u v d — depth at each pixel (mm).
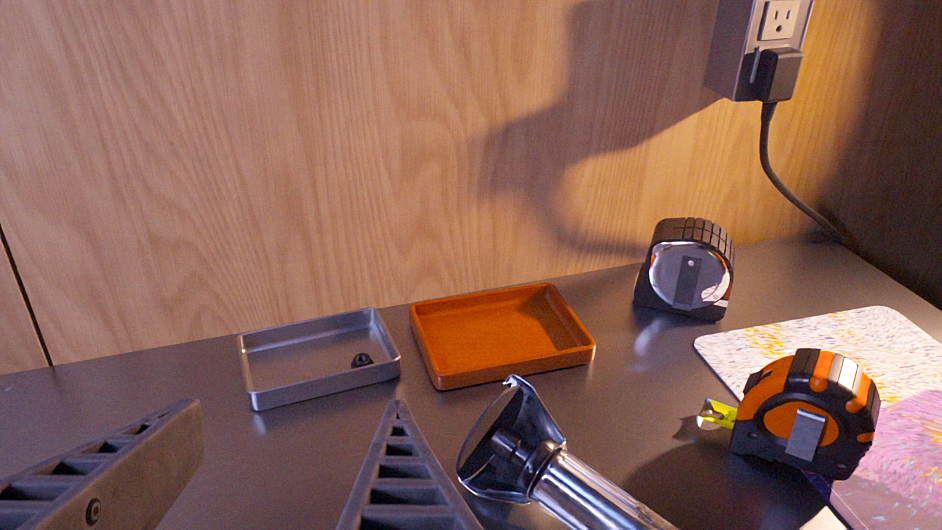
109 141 551
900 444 567
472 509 508
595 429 577
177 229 605
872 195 869
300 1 544
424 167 651
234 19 535
